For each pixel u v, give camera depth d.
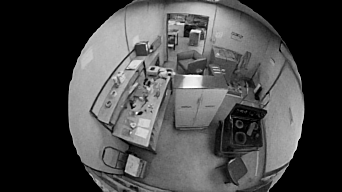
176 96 1.547
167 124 2.695
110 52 1.124
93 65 0.850
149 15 1.675
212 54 3.118
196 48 4.967
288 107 1.651
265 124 2.725
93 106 1.014
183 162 2.210
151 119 1.756
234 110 1.733
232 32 2.623
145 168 1.851
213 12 2.138
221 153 2.069
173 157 2.260
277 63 2.114
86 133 0.862
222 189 1.821
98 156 1.075
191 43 5.055
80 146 0.637
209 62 3.587
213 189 1.837
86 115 0.884
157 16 2.079
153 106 1.894
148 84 1.798
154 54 2.935
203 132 2.640
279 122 2.003
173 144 2.430
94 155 0.967
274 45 1.972
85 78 0.758
